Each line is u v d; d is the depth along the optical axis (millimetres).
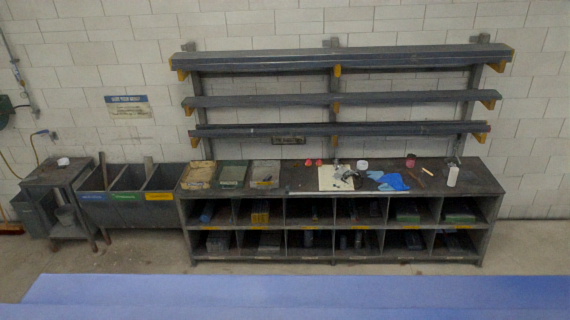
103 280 481
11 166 4033
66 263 3862
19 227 4212
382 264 3677
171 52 3305
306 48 3069
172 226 3888
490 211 3347
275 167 3590
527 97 3386
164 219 3772
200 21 3155
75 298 458
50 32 3254
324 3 3041
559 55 3178
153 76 3430
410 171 3441
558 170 3777
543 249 3751
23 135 3821
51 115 3686
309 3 3046
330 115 3465
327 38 3187
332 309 382
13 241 4181
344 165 3575
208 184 3319
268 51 3040
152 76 3430
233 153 3831
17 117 3712
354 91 3427
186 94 3510
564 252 3704
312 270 3649
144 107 3594
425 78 3336
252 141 3747
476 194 3152
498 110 3465
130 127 3720
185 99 3207
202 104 3135
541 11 3002
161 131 3730
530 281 451
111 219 3801
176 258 3860
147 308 392
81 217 3725
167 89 3492
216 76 3378
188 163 3579
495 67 2868
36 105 3635
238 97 3195
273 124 3421
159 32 3218
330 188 3267
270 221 3487
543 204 4007
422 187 3209
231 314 382
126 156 3904
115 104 3590
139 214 3719
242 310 385
